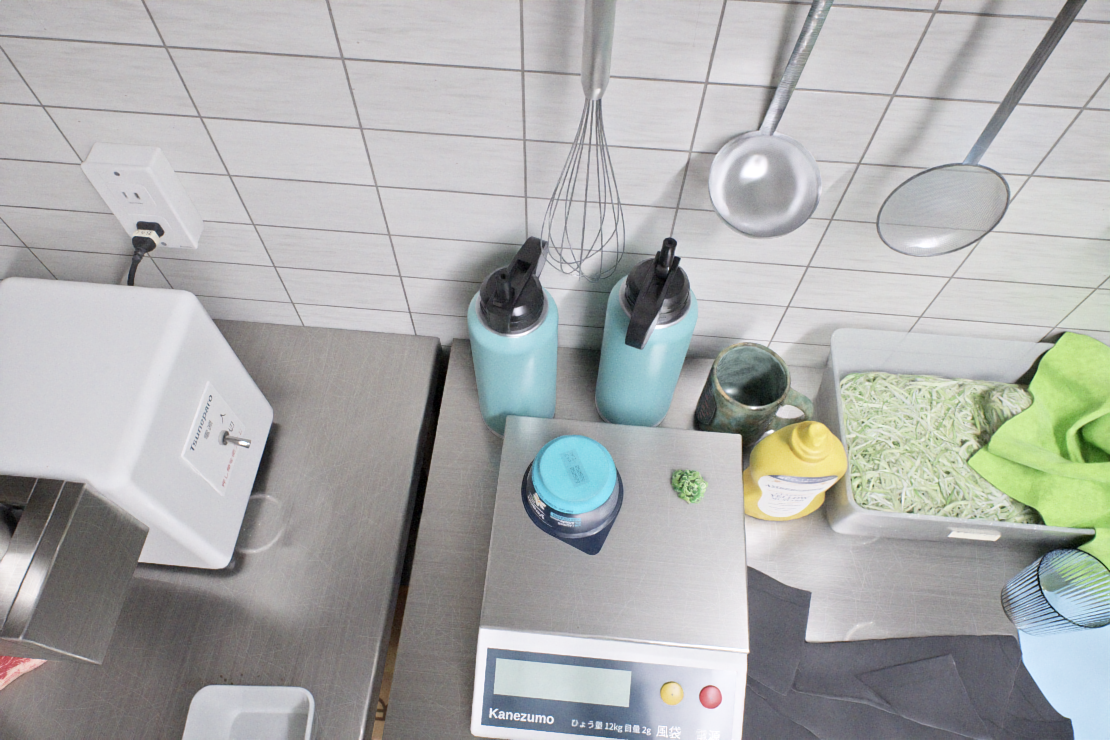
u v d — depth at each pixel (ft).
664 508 2.560
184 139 2.391
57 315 2.259
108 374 2.161
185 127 2.346
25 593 1.826
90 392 2.132
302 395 3.130
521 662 2.407
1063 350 2.794
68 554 1.919
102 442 2.057
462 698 2.566
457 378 3.175
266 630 2.670
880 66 1.942
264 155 2.421
